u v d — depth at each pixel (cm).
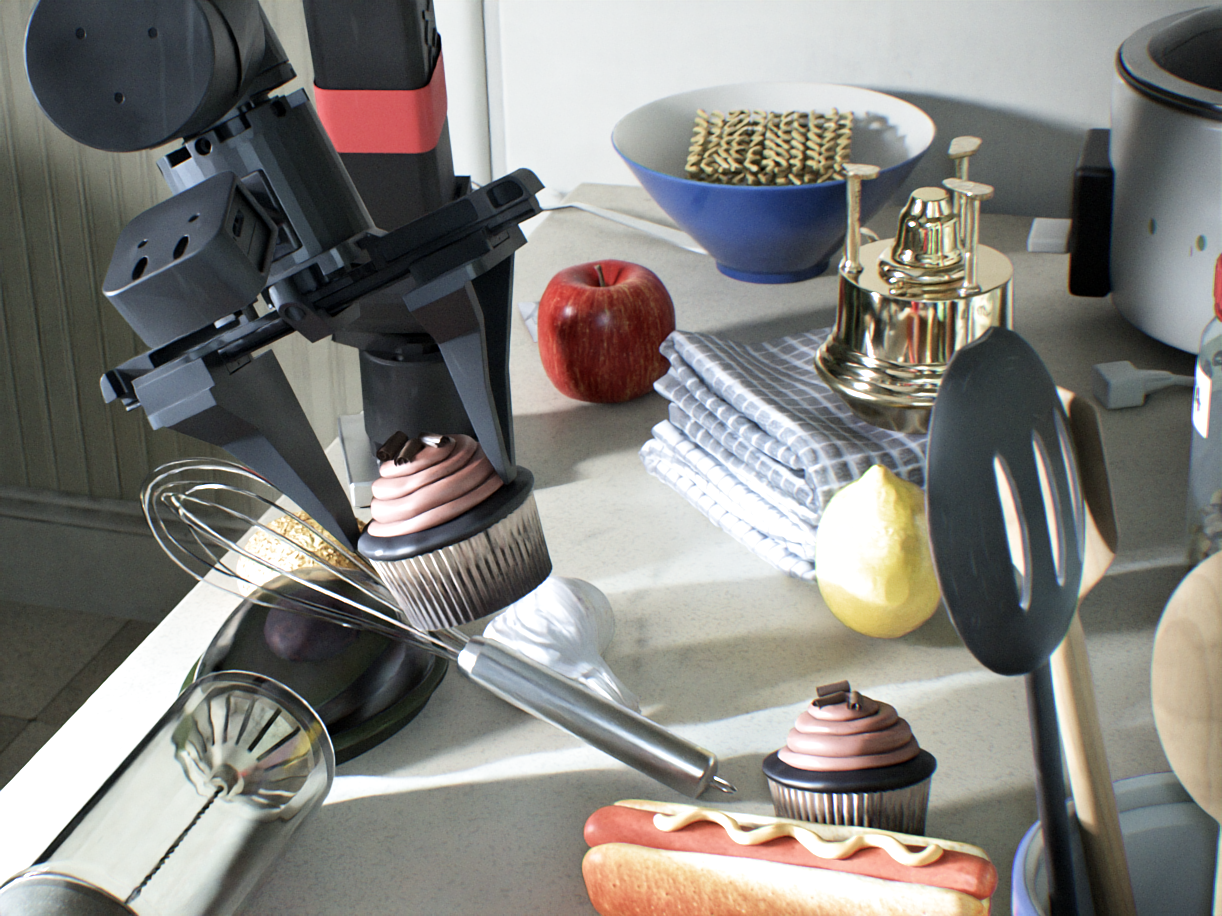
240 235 82.3
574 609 112.2
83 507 305.8
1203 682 63.2
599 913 100.8
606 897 97.4
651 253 161.8
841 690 102.0
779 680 115.4
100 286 292.2
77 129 82.4
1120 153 140.8
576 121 175.0
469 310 87.0
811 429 121.2
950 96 164.3
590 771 109.8
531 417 141.5
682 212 152.3
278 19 269.1
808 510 120.2
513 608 113.3
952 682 114.3
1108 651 115.8
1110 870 77.0
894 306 118.2
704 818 97.4
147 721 115.7
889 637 116.4
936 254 119.0
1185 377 138.8
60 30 81.9
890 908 93.6
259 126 87.7
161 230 83.3
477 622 121.8
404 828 106.9
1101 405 138.3
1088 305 150.2
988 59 162.3
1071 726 75.5
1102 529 71.4
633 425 139.8
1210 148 133.8
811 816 99.7
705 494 130.1
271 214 86.7
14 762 282.3
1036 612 68.7
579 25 172.0
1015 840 103.3
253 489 296.0
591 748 111.4
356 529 93.3
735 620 120.4
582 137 175.3
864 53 165.3
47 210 290.6
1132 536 125.1
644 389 141.6
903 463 120.0
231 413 90.4
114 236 288.6
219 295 81.4
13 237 294.0
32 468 307.2
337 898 102.8
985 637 68.4
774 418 122.6
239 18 83.7
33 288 295.9
